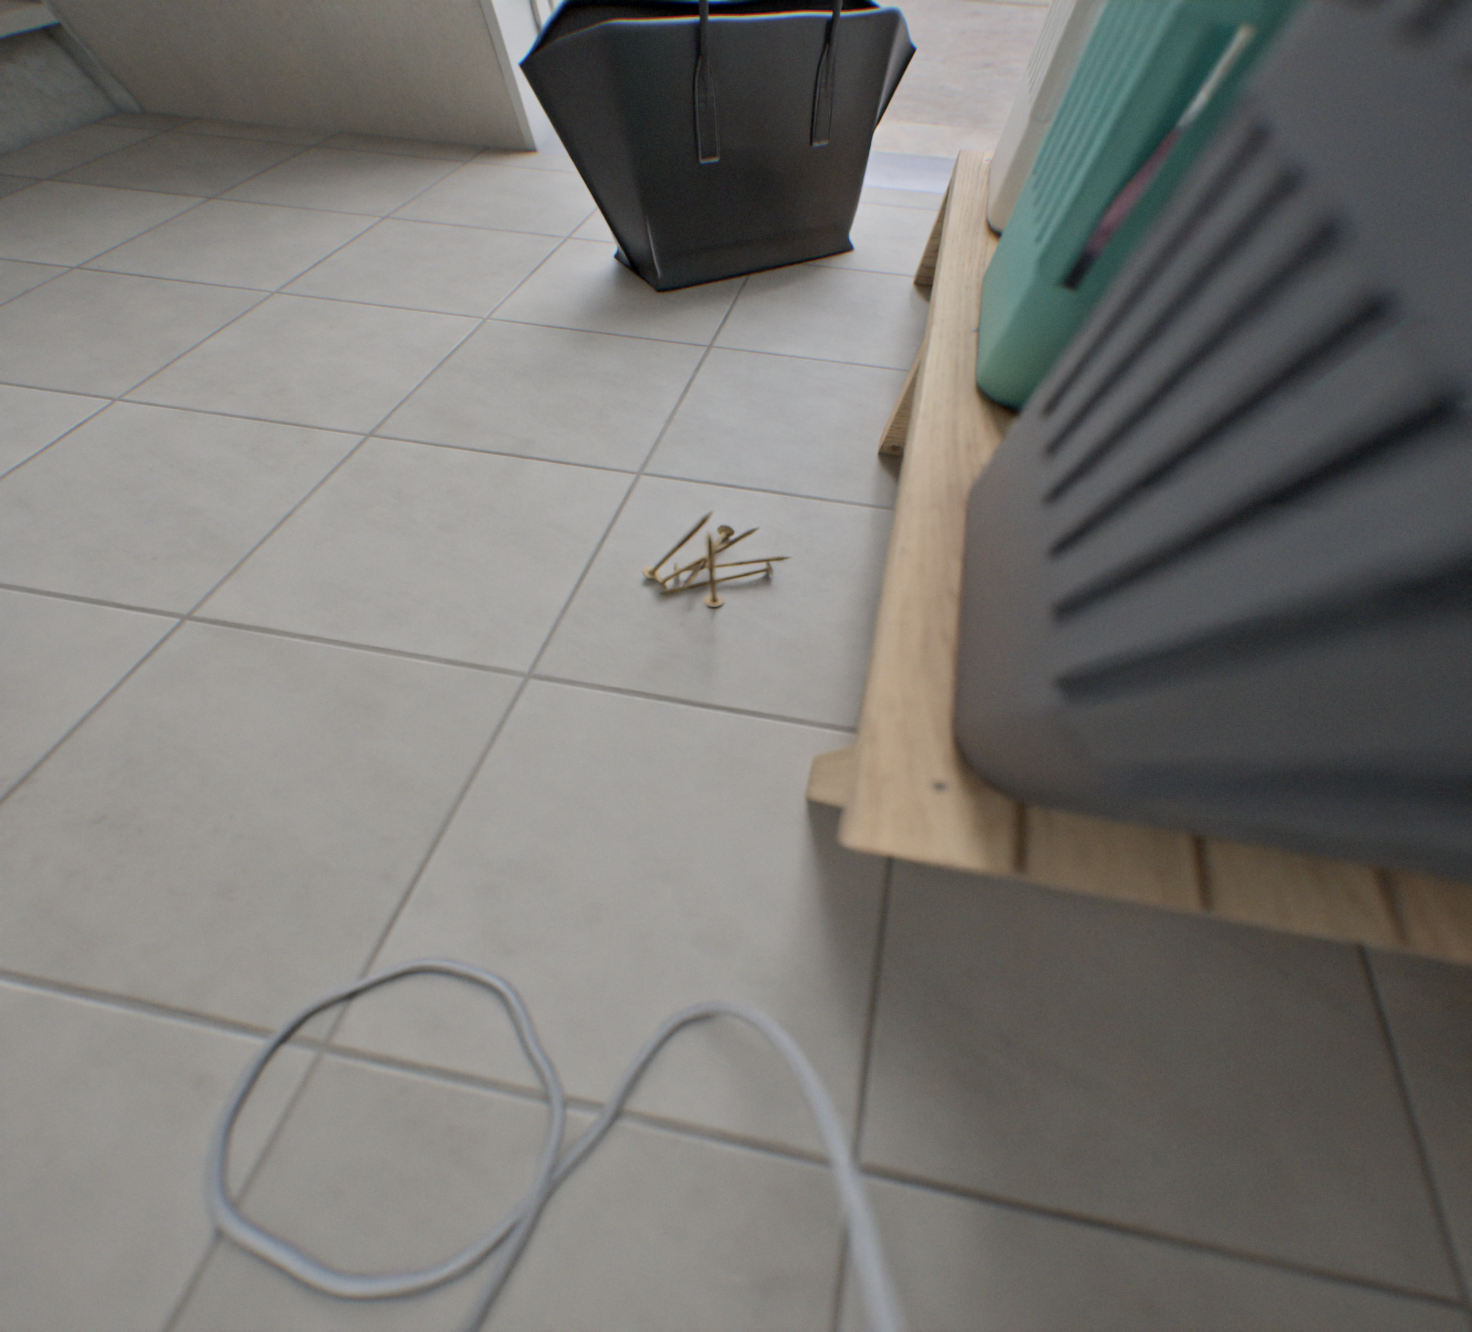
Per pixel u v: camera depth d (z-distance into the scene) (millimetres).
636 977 240
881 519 392
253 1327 183
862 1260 110
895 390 476
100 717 297
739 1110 217
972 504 227
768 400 464
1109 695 187
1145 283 130
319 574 353
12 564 350
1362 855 88
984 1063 227
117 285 535
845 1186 128
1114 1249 199
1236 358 89
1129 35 186
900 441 411
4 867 256
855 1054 227
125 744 289
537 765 289
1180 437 98
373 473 404
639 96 406
